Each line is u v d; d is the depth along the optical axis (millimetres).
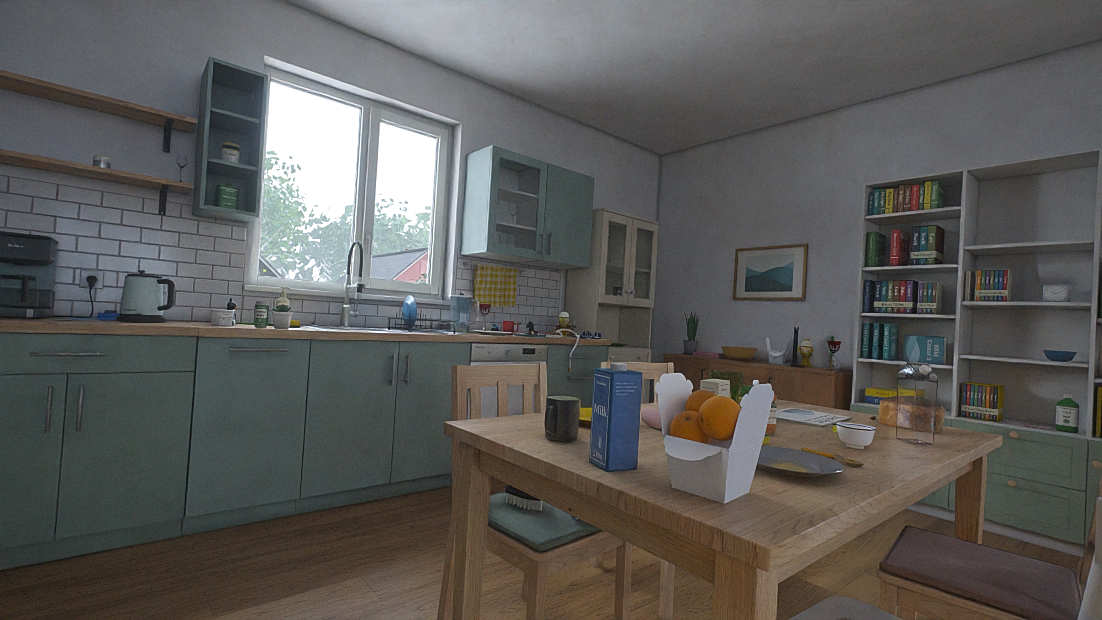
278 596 1813
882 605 1328
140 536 2141
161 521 2184
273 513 2458
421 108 3464
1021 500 2737
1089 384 2582
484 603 1841
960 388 3039
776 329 4128
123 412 2044
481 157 3531
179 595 1788
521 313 4046
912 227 3231
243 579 1912
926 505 3091
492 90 3825
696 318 4700
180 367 2157
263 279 2992
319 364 2512
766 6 2705
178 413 2157
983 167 2941
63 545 1993
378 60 3268
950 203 3286
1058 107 2962
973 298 3059
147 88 2538
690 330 4490
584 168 4453
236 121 2591
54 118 2332
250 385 2324
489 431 1233
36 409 1888
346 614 1729
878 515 1069
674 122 4285
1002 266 3078
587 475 925
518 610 1810
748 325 4312
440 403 2942
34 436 1887
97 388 1992
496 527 1442
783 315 4091
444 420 2962
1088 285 2808
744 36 2988
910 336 3274
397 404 2775
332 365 2551
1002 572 1315
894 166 3564
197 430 2201
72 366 1946
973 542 1519
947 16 2710
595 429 996
